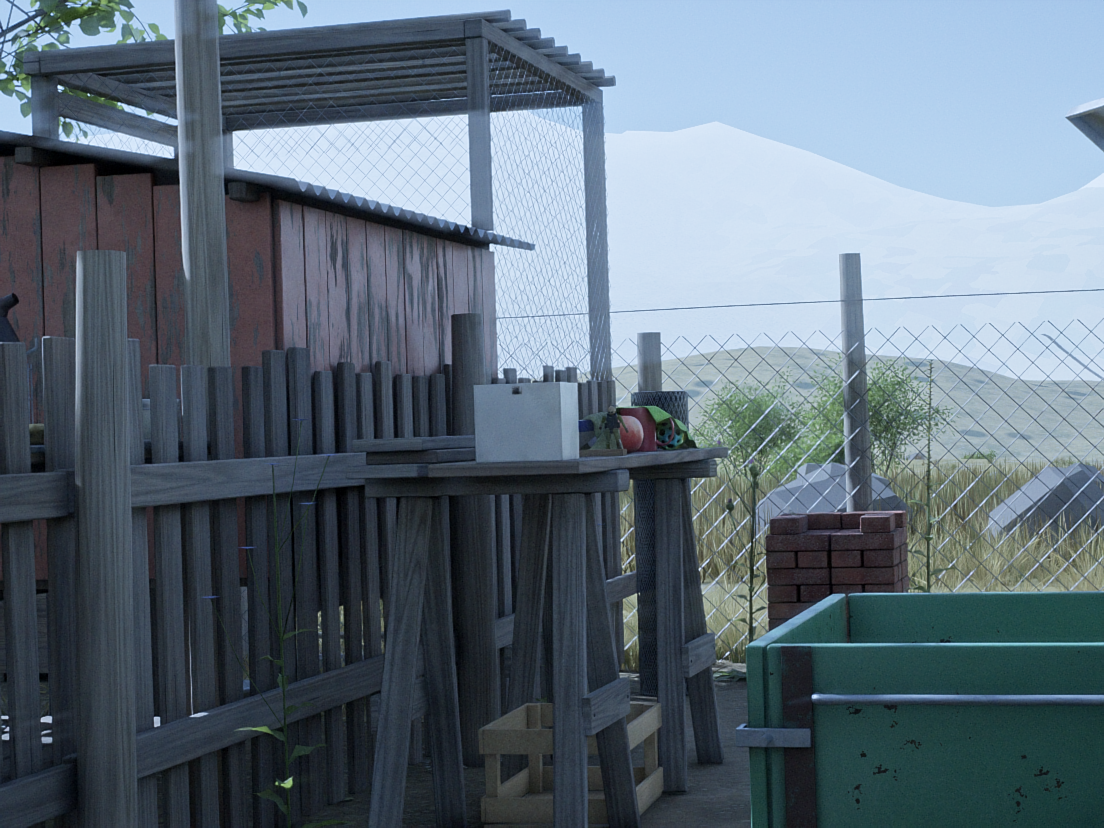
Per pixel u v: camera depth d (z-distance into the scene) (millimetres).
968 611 2650
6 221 4435
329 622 4395
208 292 4008
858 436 6854
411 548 4018
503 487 3994
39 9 7614
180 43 4021
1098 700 1995
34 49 7597
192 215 4010
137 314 4356
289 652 4185
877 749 2080
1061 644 2036
